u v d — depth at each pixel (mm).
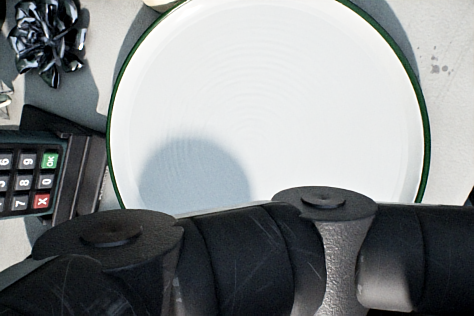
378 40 274
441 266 65
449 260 65
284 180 315
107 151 346
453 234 67
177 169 341
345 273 69
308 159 307
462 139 281
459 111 279
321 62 293
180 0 307
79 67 352
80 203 371
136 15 339
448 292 66
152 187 350
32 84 381
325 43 290
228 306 58
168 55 327
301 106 302
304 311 66
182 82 327
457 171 285
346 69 289
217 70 317
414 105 273
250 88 312
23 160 308
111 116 341
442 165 288
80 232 61
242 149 321
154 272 53
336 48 289
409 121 280
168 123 337
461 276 65
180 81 328
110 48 351
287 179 314
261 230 65
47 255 53
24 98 386
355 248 69
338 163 301
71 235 60
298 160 309
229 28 309
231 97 317
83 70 363
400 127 284
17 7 347
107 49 352
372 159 293
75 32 347
